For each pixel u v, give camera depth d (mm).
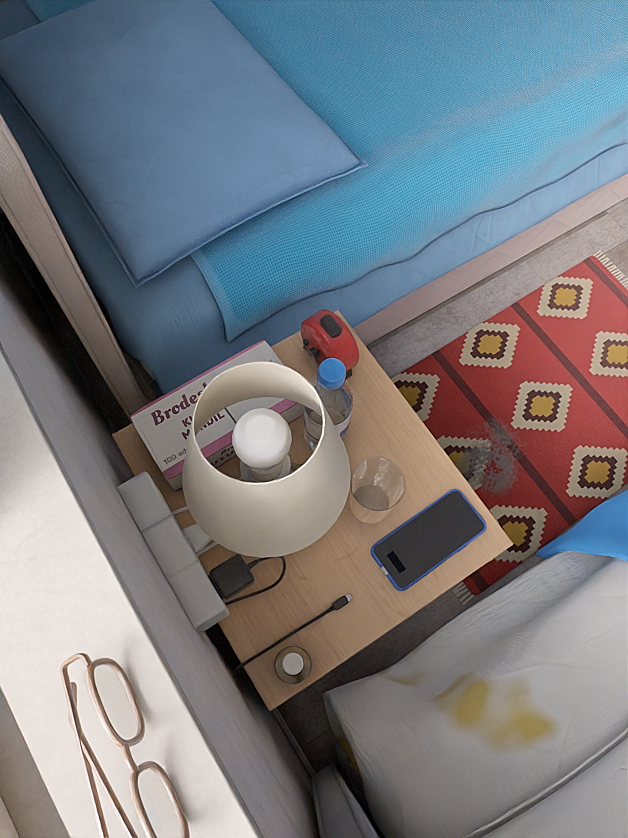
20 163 662
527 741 829
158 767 393
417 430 996
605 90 1265
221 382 678
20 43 1163
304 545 745
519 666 876
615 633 887
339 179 1161
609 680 863
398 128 1224
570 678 859
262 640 876
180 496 949
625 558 946
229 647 1208
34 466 473
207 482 644
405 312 1573
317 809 740
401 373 1638
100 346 992
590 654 876
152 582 625
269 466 668
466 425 1589
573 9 1372
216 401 744
